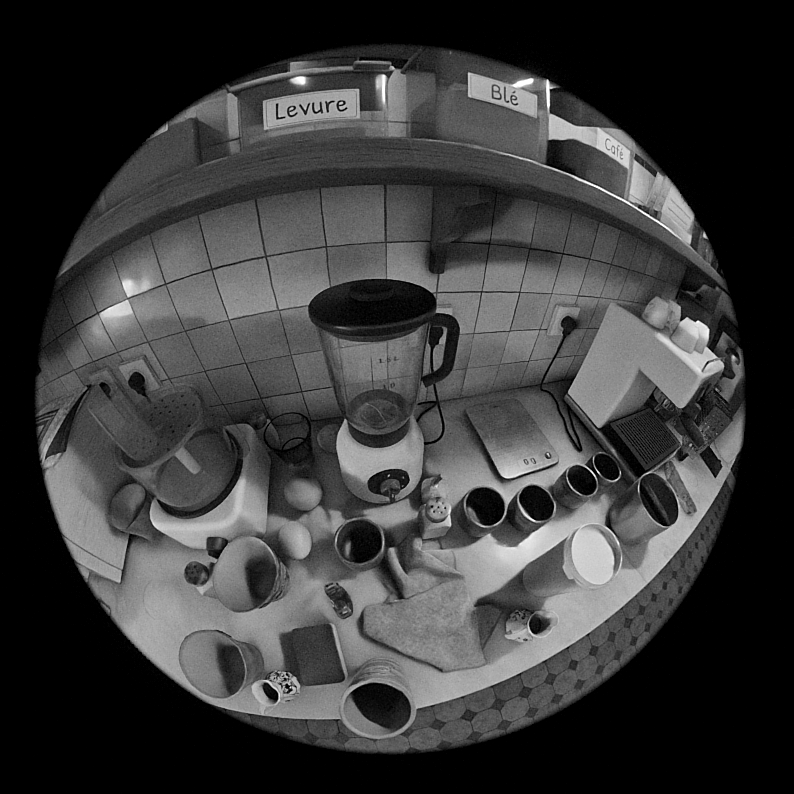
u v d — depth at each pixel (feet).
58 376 1.053
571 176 0.468
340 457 1.407
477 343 1.879
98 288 0.886
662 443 1.492
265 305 1.350
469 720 1.724
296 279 1.296
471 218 1.232
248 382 1.678
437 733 1.602
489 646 0.904
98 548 0.810
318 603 1.099
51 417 0.727
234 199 0.678
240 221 1.001
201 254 1.045
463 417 2.086
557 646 0.825
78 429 0.901
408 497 1.585
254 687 0.571
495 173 0.467
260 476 1.458
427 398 2.178
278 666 0.814
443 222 1.084
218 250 1.063
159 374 1.427
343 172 0.476
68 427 0.777
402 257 1.339
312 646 0.860
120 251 0.829
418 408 2.168
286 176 0.413
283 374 1.706
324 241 1.191
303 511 1.502
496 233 1.312
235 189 0.429
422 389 2.092
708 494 1.210
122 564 0.967
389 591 1.161
